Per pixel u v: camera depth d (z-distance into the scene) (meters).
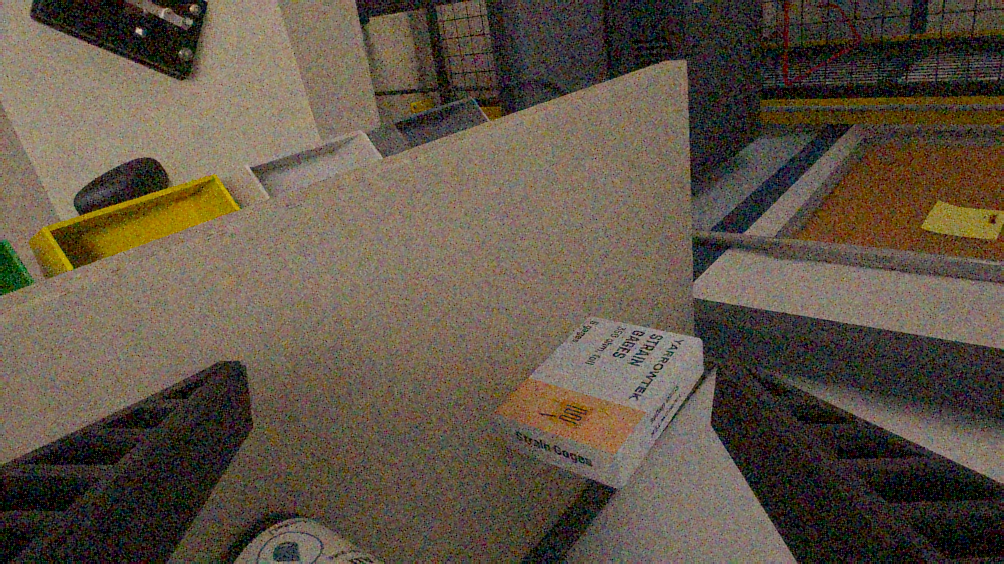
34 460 0.083
